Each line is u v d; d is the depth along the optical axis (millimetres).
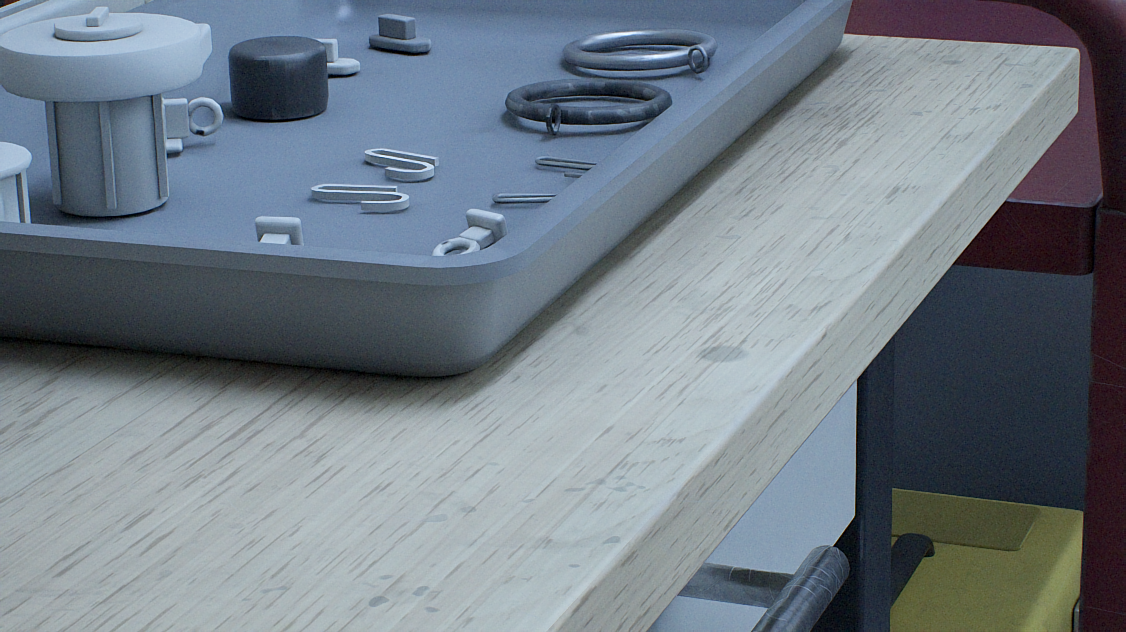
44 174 749
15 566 492
